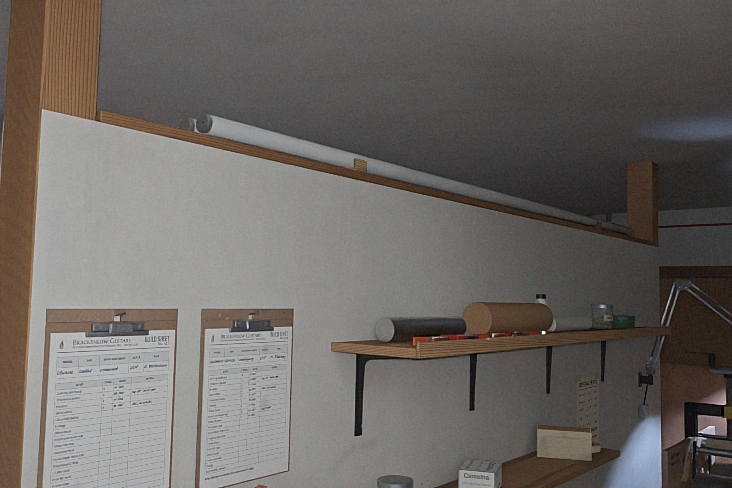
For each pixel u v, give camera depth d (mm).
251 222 1349
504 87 2231
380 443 1641
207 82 2243
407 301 1743
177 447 1202
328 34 1810
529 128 2757
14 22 1108
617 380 2877
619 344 2909
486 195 2100
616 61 1968
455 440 1896
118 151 1132
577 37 1795
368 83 2218
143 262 1161
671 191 4241
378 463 1632
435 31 1774
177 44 1906
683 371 3287
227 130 1329
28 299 1018
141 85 2291
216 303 1277
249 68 2095
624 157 3272
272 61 2028
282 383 1388
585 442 2141
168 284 1198
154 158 1184
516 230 2215
